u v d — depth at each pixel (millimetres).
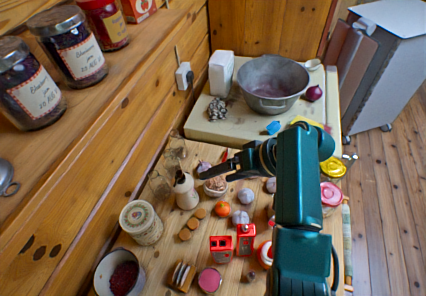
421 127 1857
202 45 1157
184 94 1054
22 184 257
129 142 710
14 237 219
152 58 393
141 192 838
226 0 1040
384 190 1548
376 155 1728
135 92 365
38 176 262
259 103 803
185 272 587
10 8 342
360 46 1301
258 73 996
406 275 1232
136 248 683
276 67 977
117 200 704
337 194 635
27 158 281
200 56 1159
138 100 714
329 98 953
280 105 836
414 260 1273
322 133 324
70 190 520
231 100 992
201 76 1228
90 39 333
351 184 1598
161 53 419
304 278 244
